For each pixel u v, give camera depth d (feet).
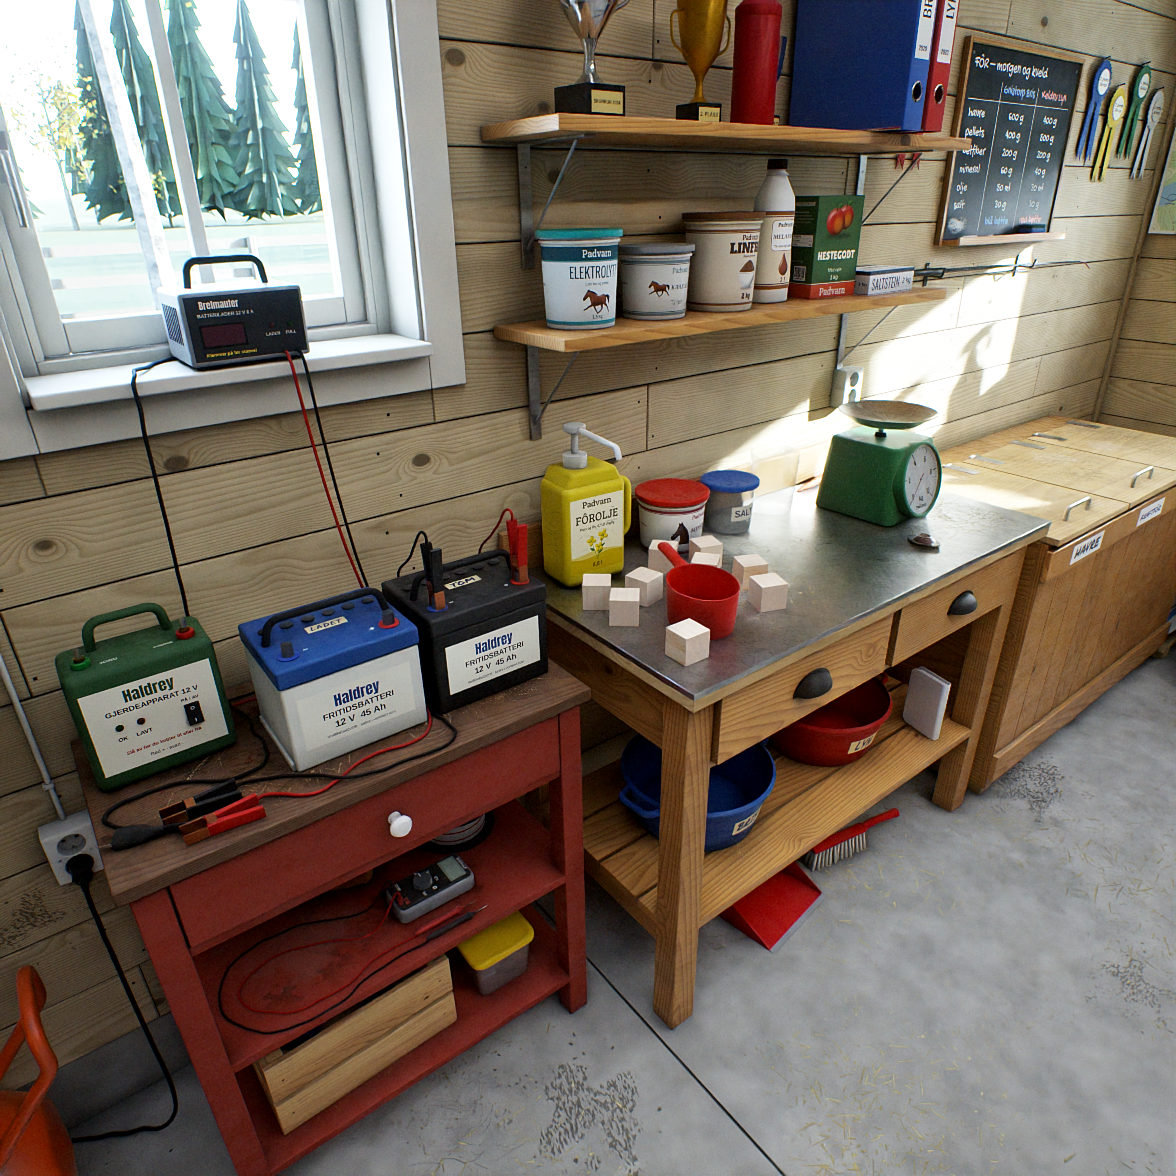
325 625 3.819
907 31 4.540
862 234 6.270
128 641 3.581
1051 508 6.594
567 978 5.221
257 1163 4.084
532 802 6.045
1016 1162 4.483
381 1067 4.631
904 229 6.569
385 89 3.874
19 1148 3.679
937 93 4.902
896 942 5.871
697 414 5.853
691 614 4.358
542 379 4.929
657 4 4.506
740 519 5.736
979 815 7.059
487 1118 4.785
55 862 3.992
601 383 5.217
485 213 4.329
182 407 3.700
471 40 3.967
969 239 6.802
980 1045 5.129
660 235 5.094
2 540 3.493
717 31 4.219
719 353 5.772
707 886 5.216
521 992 5.125
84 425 3.484
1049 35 6.866
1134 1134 4.594
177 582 4.020
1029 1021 5.269
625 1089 4.931
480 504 4.974
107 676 3.386
